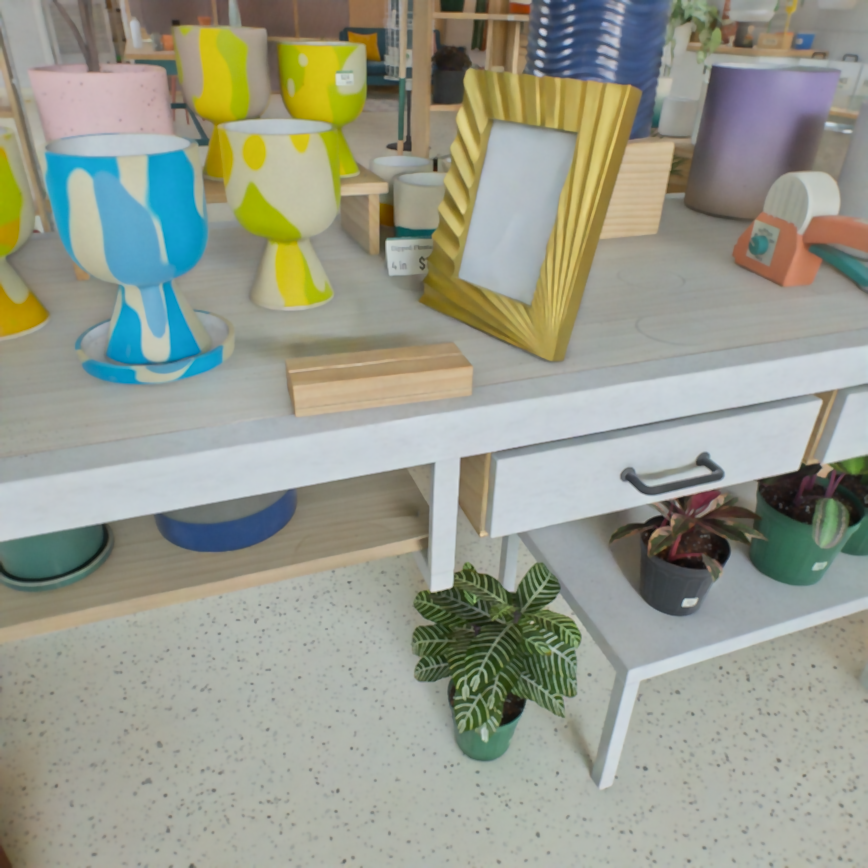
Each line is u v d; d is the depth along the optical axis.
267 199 0.721
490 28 2.913
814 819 1.070
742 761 1.151
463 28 9.527
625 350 0.731
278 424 0.581
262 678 1.268
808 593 1.095
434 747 1.158
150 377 0.629
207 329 0.735
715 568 0.936
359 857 1.004
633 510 1.268
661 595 1.029
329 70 0.867
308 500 0.790
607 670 1.304
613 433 0.704
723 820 1.065
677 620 1.039
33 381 0.636
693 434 0.732
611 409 0.671
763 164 1.155
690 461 0.752
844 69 4.107
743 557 1.165
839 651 1.358
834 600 1.084
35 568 0.647
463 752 1.151
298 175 0.715
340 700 1.232
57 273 0.890
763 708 1.241
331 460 0.588
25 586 0.648
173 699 1.224
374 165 1.069
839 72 1.114
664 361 0.709
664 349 0.735
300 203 0.730
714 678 1.295
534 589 1.049
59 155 0.543
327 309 0.808
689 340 0.758
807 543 1.048
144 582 0.671
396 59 5.755
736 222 1.208
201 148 5.934
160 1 9.087
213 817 1.048
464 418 0.615
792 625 1.052
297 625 1.379
